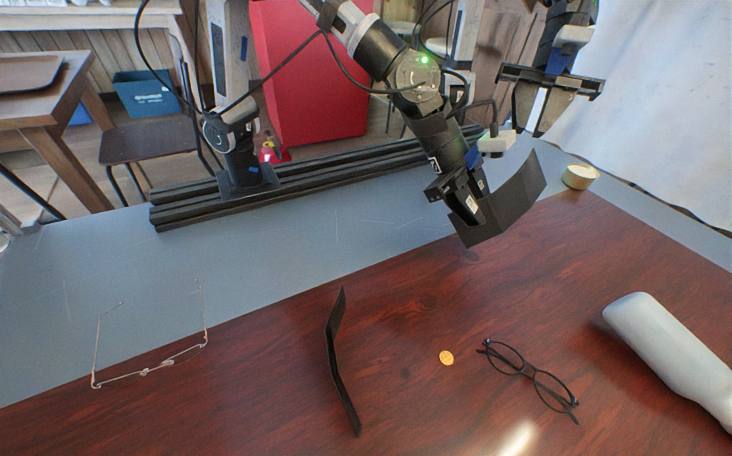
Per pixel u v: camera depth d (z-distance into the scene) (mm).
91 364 391
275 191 627
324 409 369
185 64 1042
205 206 582
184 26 2551
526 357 434
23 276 484
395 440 349
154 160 2004
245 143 568
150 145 1287
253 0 345
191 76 2319
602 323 484
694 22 636
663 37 685
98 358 397
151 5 2010
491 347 438
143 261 521
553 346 449
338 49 1907
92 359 396
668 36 679
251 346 421
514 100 452
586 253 603
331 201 680
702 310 516
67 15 1818
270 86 2012
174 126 1432
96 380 361
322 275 522
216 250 550
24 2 1730
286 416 361
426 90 355
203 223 601
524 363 412
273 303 474
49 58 1168
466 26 659
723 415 365
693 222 705
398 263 553
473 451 346
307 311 468
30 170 1101
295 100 2009
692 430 376
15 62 1123
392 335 447
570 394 389
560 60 396
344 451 339
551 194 757
